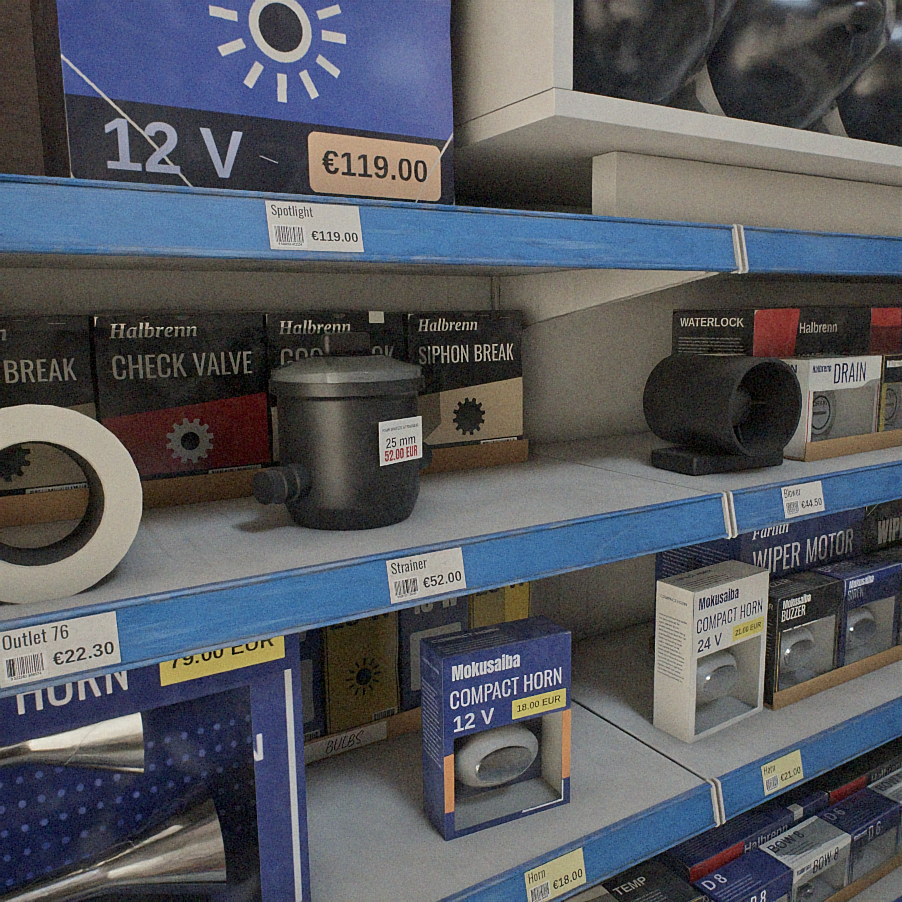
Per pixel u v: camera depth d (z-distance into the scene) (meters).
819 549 1.043
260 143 0.532
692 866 0.943
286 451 0.645
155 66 0.492
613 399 1.141
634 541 0.688
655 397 0.899
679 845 0.976
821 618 0.970
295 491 0.622
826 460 0.919
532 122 0.577
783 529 1.000
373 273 0.903
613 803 0.765
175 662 0.547
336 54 0.552
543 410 1.079
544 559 0.638
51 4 0.473
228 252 0.476
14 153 0.777
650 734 0.890
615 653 1.106
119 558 0.510
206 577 0.529
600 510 0.697
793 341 0.995
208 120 0.513
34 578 0.486
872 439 0.975
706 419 0.832
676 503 0.713
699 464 0.835
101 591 0.504
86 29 0.470
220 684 0.566
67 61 0.467
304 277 0.883
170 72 0.497
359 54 0.561
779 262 0.739
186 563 0.560
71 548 0.526
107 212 0.446
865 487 0.859
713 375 0.833
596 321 1.107
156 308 0.808
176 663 0.548
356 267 0.796
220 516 0.694
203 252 0.468
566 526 0.652
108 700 0.527
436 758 0.716
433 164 0.603
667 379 0.888
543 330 1.062
